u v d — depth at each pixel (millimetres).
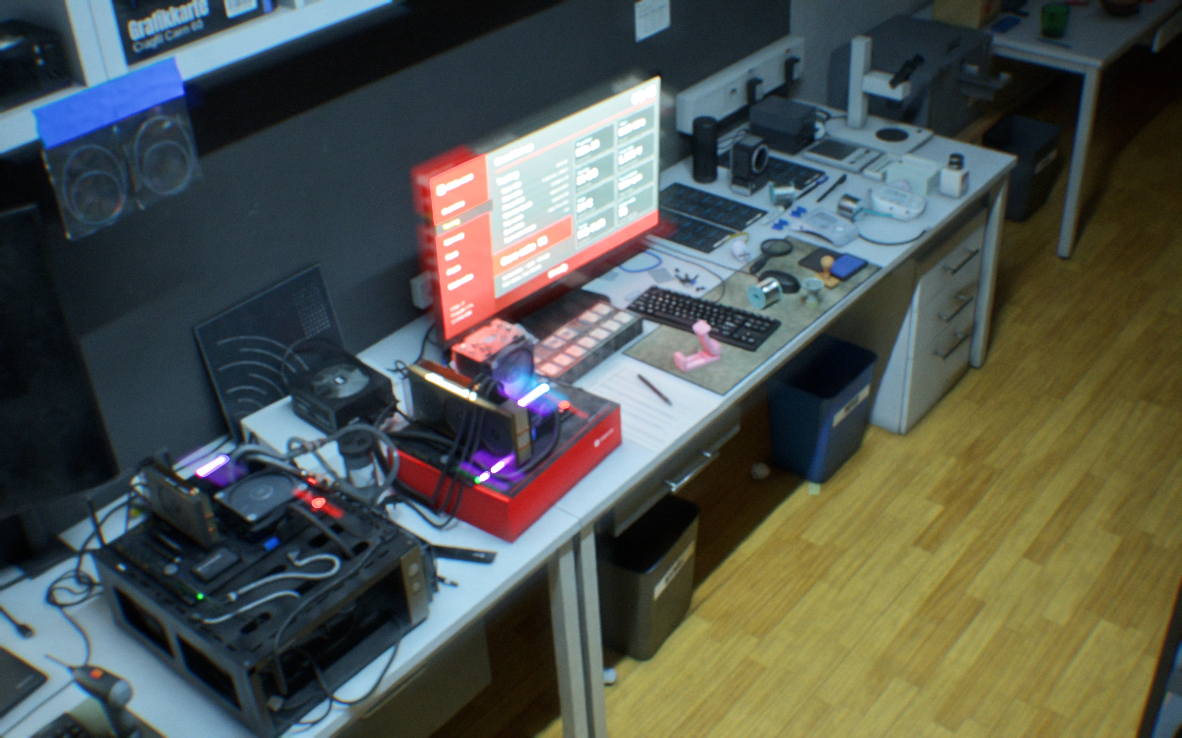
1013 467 3765
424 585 2257
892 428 3925
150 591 2126
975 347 4147
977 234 3857
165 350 2597
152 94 2057
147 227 2471
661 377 2913
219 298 2664
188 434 2712
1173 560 3407
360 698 2139
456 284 2842
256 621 2242
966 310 3990
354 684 2181
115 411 2546
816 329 3088
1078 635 3199
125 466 2607
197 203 2545
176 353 2621
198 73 2114
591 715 2863
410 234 3052
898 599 3335
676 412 2799
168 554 2176
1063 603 3295
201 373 2689
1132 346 4267
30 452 2221
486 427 2458
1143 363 4182
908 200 3526
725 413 2912
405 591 2226
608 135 3030
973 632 3226
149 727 2107
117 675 2033
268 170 2659
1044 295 4557
